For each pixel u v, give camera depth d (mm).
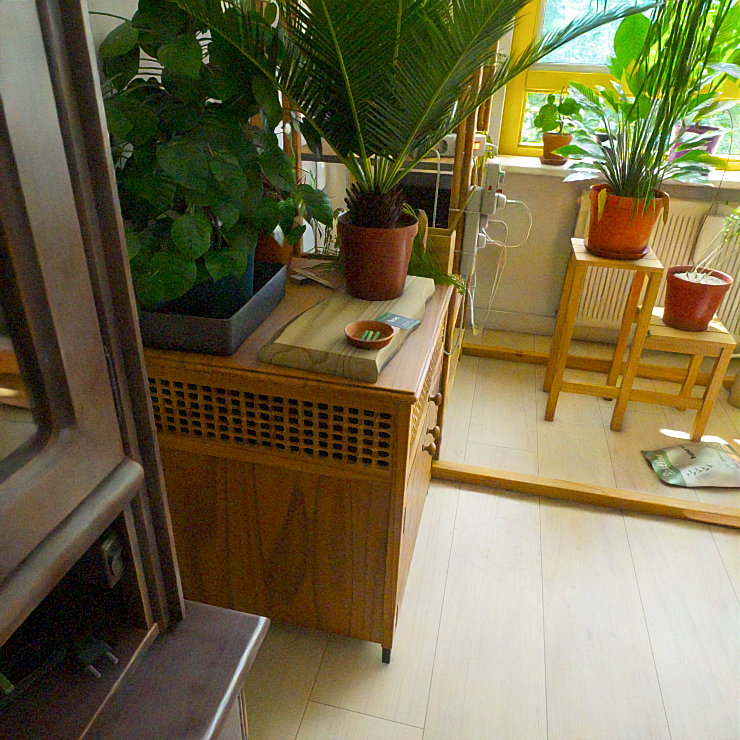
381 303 1213
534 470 1978
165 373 1098
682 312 2013
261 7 1139
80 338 478
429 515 1767
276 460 1133
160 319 1058
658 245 2531
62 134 447
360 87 971
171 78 948
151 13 838
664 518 1791
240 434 1132
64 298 454
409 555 1434
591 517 1784
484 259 2851
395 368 1059
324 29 891
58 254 441
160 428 1182
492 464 1999
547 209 2684
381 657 1347
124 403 567
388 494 1112
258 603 1339
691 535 1730
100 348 505
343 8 849
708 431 2226
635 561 1633
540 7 2400
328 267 1465
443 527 1724
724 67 1695
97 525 525
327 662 1331
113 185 486
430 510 1787
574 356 2358
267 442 1137
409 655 1353
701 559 1648
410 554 1462
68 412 481
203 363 1058
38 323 442
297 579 1274
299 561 1248
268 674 1300
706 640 1416
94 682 631
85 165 469
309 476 1135
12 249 411
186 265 988
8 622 434
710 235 2426
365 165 1107
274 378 1031
